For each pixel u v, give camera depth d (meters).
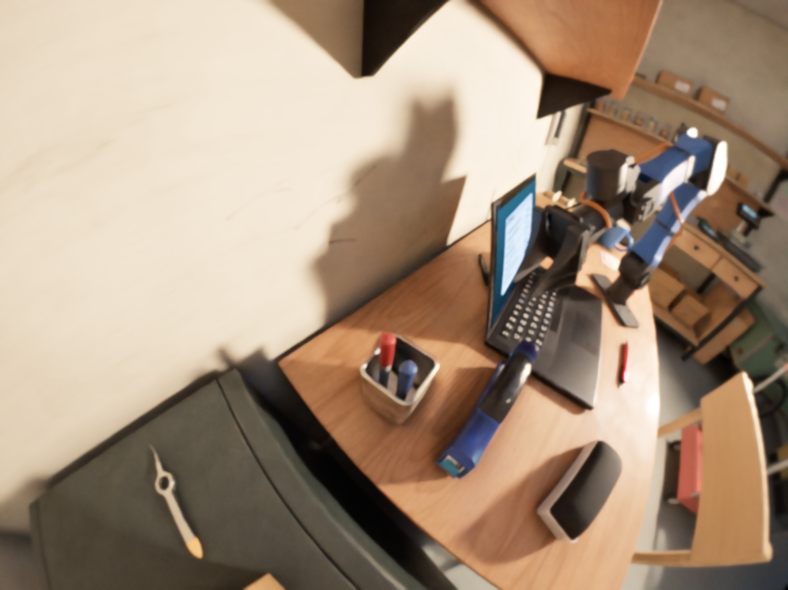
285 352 0.361
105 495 0.106
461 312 0.426
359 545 0.140
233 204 0.191
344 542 0.139
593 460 0.190
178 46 0.084
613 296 0.451
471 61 0.288
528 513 0.186
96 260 0.113
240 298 0.250
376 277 0.443
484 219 0.727
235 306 0.250
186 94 0.110
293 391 0.439
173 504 0.127
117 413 0.166
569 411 0.280
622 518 0.150
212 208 0.178
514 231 0.342
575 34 0.211
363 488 0.720
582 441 0.243
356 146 0.255
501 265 0.318
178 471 0.156
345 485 0.421
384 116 0.255
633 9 0.086
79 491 0.092
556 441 0.250
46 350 0.088
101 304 0.127
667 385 0.938
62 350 0.102
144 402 0.194
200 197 0.164
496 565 0.147
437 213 0.481
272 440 0.202
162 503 0.127
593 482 0.166
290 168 0.214
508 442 0.256
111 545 0.072
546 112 0.585
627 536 0.129
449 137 0.368
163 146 0.120
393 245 0.427
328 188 0.262
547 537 0.160
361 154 0.267
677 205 0.260
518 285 0.467
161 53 0.079
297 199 0.241
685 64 0.541
